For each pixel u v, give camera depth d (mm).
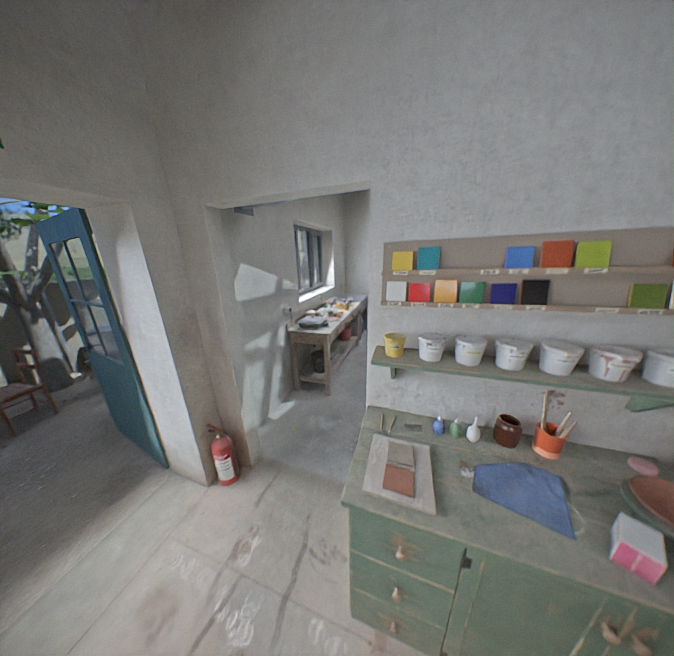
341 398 2922
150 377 1640
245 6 970
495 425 1061
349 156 1011
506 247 910
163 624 1155
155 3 1088
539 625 735
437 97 855
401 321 1157
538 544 697
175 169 1329
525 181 844
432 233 994
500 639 813
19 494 1853
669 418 914
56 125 942
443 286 1016
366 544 892
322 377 3061
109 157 1111
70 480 1958
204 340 1691
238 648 1075
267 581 1294
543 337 974
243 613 1181
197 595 1251
